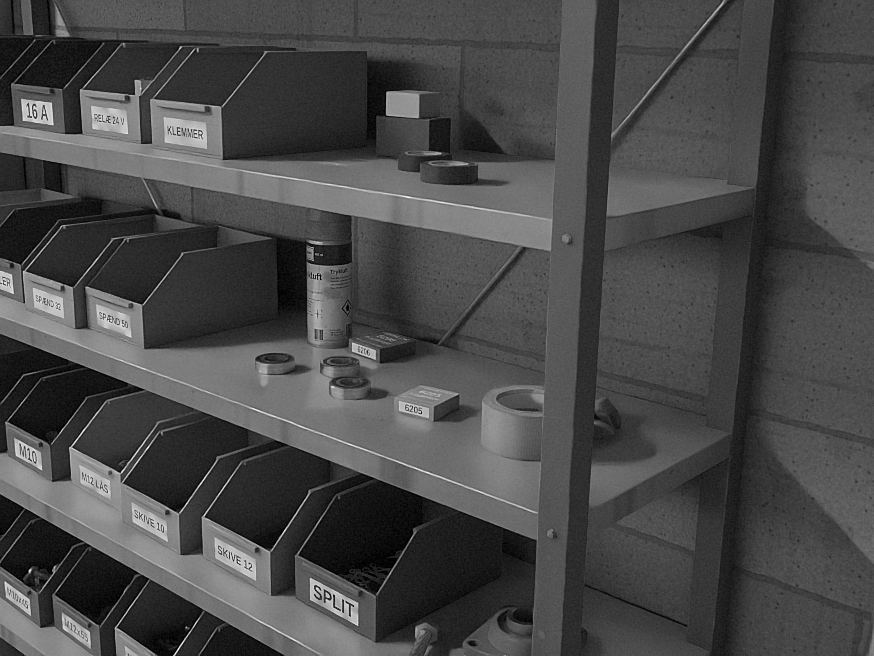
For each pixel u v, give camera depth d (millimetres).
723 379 1255
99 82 1563
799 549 1275
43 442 1775
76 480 1760
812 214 1191
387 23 1540
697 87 1251
